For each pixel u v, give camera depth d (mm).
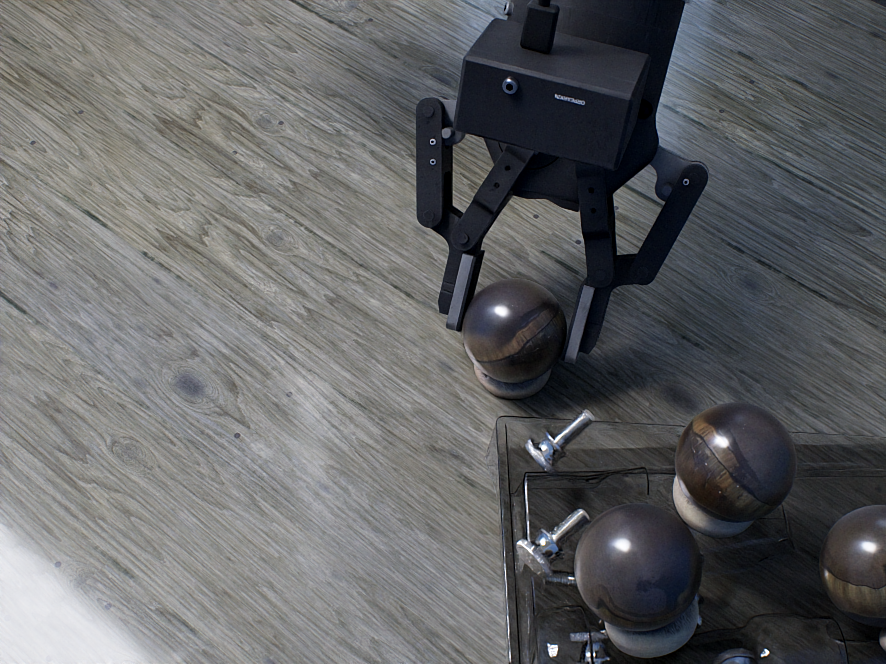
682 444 521
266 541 578
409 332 645
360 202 697
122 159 719
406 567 569
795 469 515
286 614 557
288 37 777
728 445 504
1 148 725
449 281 606
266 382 629
